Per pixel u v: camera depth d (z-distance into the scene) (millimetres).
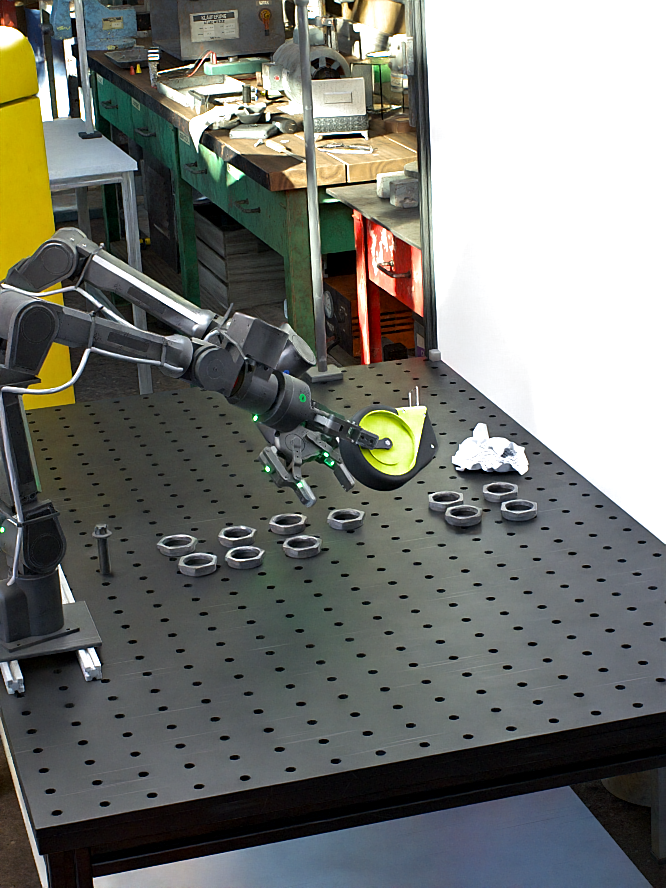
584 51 2786
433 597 2623
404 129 4820
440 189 3495
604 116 2750
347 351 5415
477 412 3336
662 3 2521
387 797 2228
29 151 3922
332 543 2820
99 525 2740
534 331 3137
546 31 2913
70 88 8501
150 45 6527
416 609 2590
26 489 2439
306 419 2646
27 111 3904
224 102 5376
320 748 2243
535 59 2970
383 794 2226
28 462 2431
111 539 2878
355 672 2423
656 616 2531
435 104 3456
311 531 2867
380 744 2245
